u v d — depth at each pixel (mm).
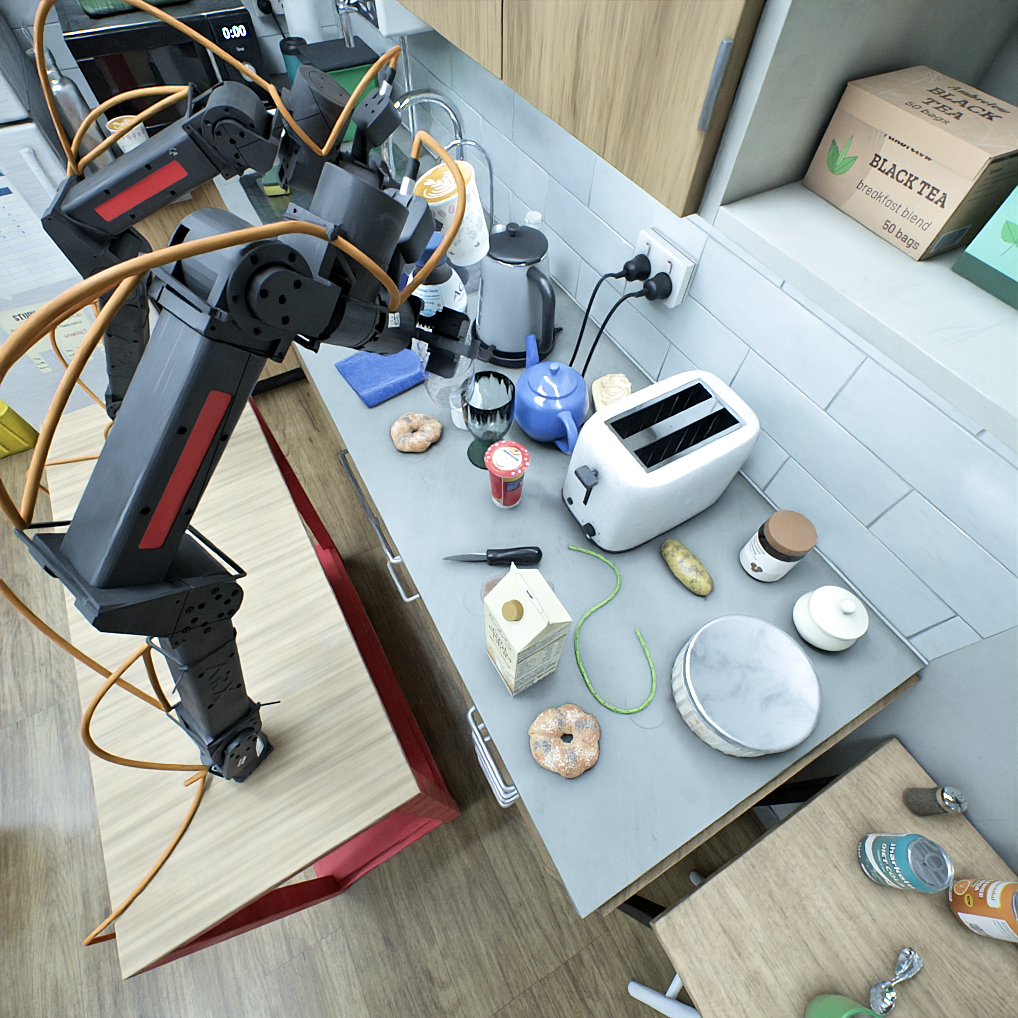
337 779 666
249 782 663
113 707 709
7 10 1459
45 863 1358
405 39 1312
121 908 589
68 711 1556
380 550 1854
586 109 476
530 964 1263
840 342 681
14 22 1481
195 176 585
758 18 332
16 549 1839
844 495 772
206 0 1449
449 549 851
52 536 365
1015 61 437
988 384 313
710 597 812
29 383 1673
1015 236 336
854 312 356
